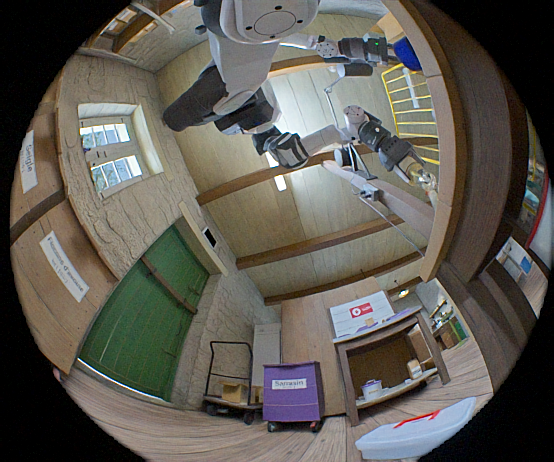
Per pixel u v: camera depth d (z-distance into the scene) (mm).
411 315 942
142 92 979
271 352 2017
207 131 1841
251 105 461
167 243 1723
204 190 2307
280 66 1254
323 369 1371
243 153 2048
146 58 644
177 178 1808
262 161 2121
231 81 225
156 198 1380
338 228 2711
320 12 640
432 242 229
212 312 1754
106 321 565
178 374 903
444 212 180
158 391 573
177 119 335
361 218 2624
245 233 2734
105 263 355
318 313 1953
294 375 870
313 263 3130
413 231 2796
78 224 250
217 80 260
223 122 497
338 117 1776
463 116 76
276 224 2650
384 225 2464
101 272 329
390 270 3114
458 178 131
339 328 1590
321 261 3109
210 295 1942
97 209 642
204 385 952
